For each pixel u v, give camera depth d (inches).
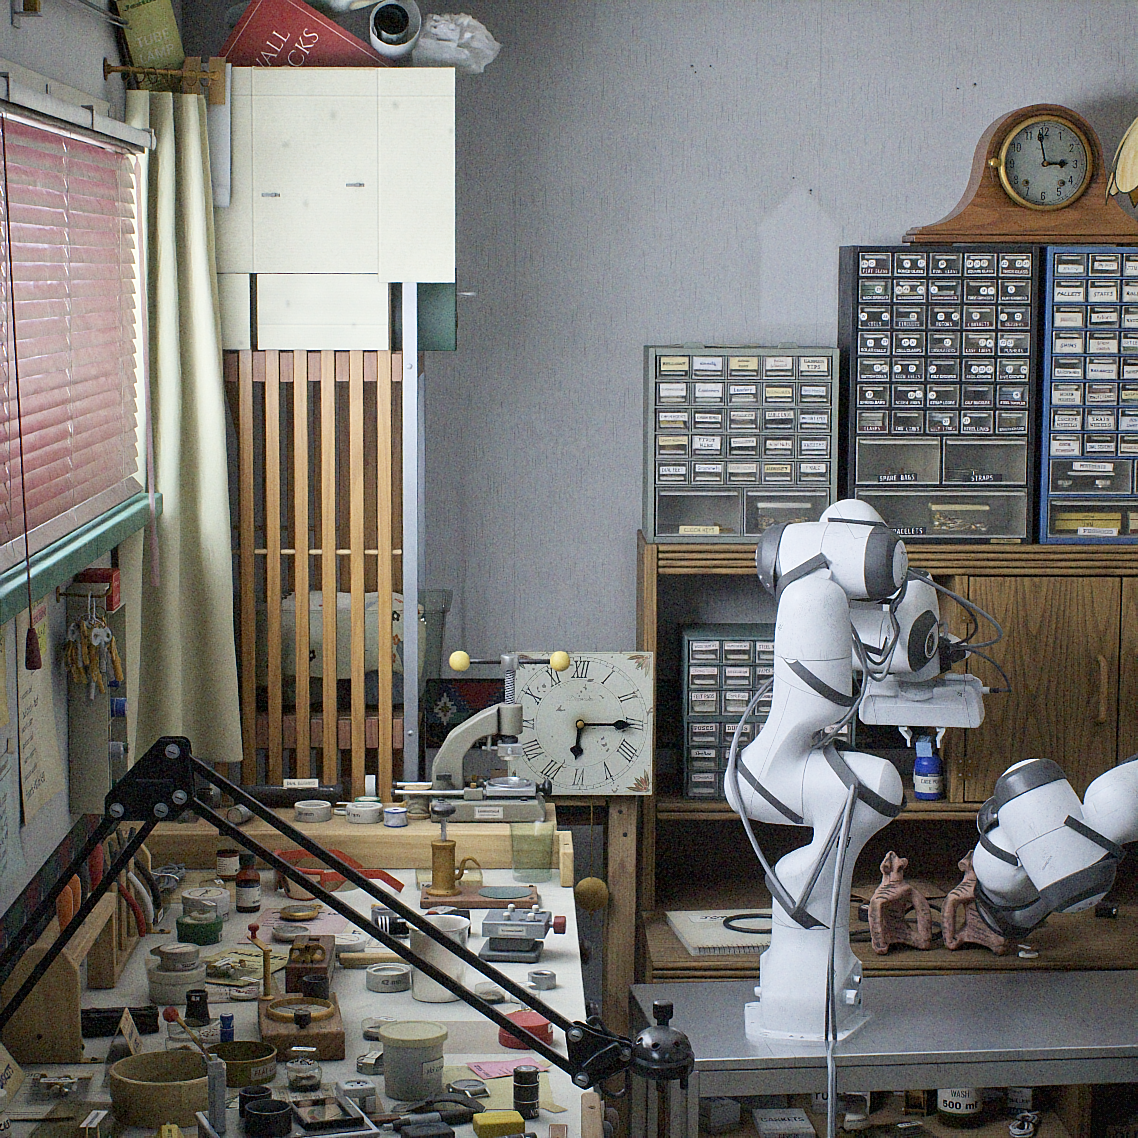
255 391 183.80
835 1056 143.27
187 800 94.82
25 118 112.15
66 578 116.44
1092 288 173.36
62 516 123.11
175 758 94.63
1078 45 182.23
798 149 182.66
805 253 183.48
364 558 157.96
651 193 182.80
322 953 121.36
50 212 119.23
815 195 183.04
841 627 146.45
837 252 183.51
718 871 186.86
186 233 150.05
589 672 167.19
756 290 183.70
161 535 150.67
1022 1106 171.87
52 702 129.22
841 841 141.72
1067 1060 145.01
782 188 182.94
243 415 156.49
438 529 185.14
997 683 175.22
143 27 149.67
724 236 183.23
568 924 134.85
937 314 180.24
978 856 147.70
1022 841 144.34
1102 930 171.83
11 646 119.39
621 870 170.20
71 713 134.58
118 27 151.51
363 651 158.23
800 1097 175.52
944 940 166.58
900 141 182.74
